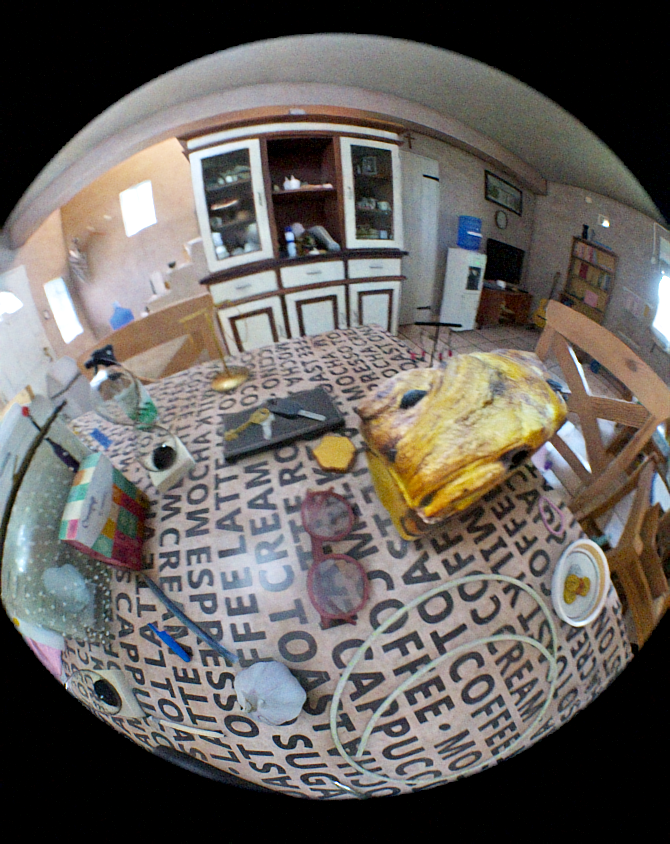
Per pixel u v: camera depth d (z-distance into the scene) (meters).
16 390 0.532
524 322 2.518
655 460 0.153
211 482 0.248
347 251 1.369
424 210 1.559
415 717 0.061
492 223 1.743
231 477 0.253
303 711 0.074
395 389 0.151
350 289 1.556
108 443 0.298
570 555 0.126
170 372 0.512
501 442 0.105
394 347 0.454
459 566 0.163
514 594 0.128
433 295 2.299
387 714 0.068
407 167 1.204
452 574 0.159
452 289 2.086
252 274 1.275
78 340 1.417
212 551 0.186
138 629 0.105
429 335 2.251
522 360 0.151
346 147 0.799
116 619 0.102
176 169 0.991
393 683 0.093
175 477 0.244
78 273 1.073
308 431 0.281
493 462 0.108
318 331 1.715
